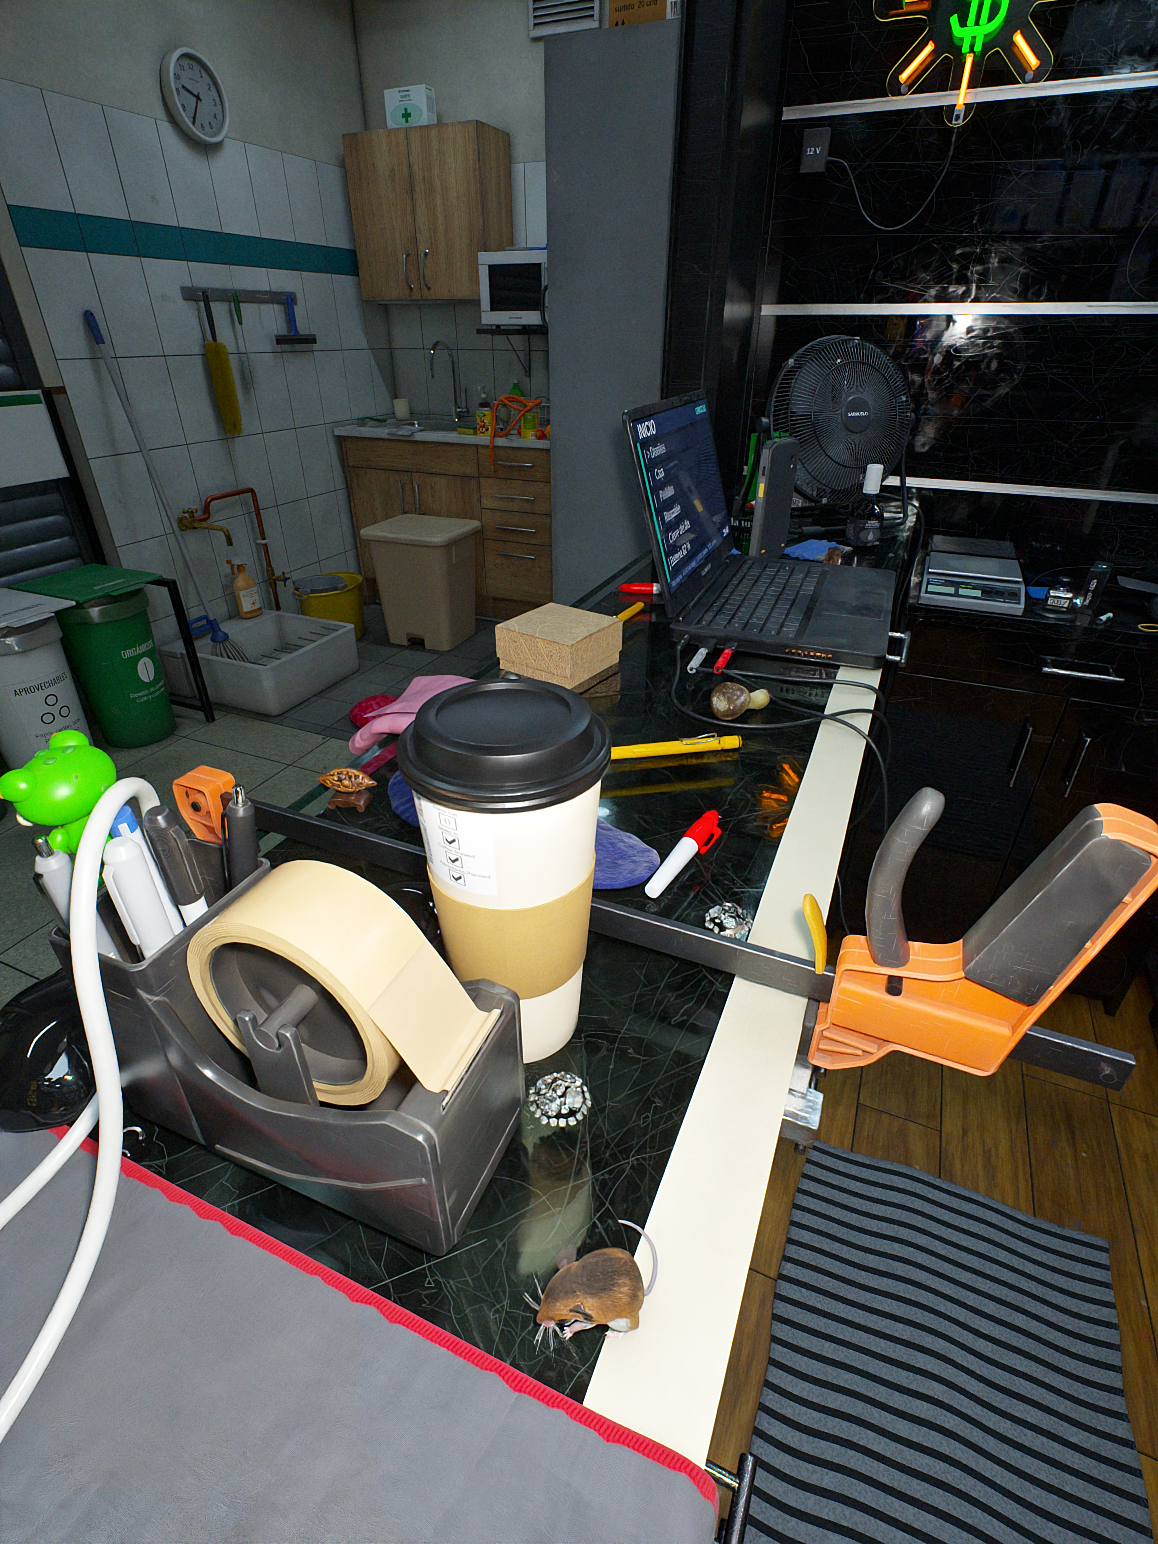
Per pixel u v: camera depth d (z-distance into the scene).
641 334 1.691
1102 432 1.308
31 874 2.037
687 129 1.159
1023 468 1.379
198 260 2.763
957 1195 1.284
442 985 0.266
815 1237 1.224
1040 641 1.317
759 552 1.059
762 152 1.268
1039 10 1.105
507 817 0.261
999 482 1.404
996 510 1.428
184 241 2.699
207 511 2.994
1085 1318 1.125
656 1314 0.257
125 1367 0.243
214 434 2.978
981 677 1.385
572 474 1.912
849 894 1.727
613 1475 0.219
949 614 1.342
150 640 2.568
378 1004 0.243
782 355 1.448
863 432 1.191
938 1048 0.334
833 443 1.181
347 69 3.201
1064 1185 1.306
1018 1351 1.088
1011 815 1.486
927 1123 1.407
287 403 3.278
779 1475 0.970
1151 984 1.599
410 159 3.084
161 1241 0.277
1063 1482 0.965
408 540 3.172
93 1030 0.245
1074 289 1.235
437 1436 0.228
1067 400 1.307
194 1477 0.220
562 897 0.293
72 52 2.260
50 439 2.409
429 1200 0.251
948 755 1.480
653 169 1.534
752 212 1.289
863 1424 1.015
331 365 3.465
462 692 0.297
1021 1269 1.183
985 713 1.413
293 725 2.803
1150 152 1.128
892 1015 0.336
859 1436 1.004
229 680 2.859
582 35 1.476
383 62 3.207
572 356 1.774
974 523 1.453
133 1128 0.314
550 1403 0.235
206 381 2.897
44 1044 0.310
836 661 0.748
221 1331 0.252
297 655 2.884
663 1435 0.229
